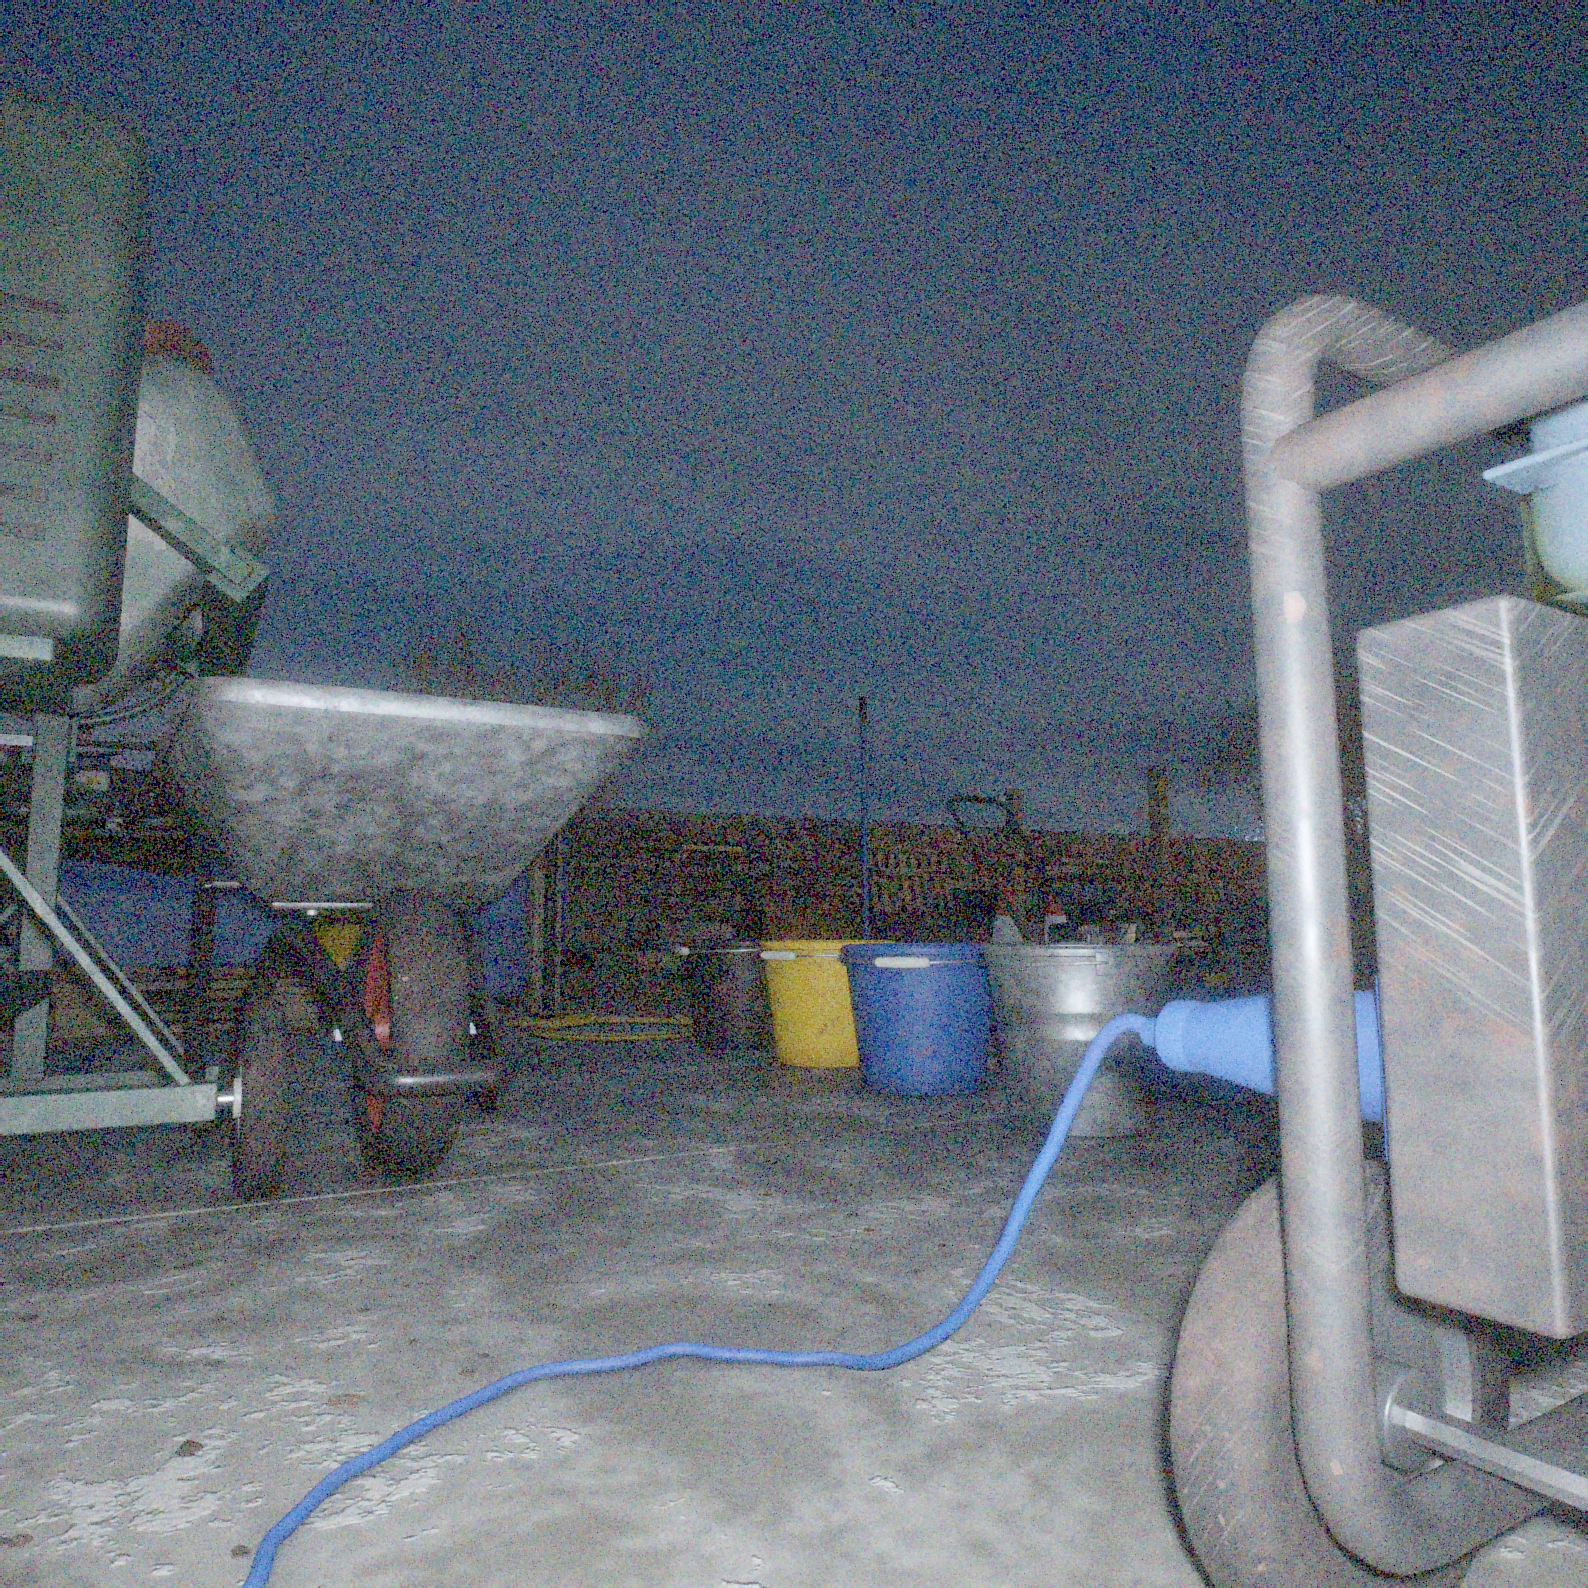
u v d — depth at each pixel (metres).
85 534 0.933
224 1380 0.698
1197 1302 0.425
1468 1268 0.359
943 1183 1.230
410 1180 1.251
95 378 0.948
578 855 8.800
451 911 1.280
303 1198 1.170
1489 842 0.361
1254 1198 0.448
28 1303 0.834
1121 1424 0.636
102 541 0.947
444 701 1.203
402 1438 0.607
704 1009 2.565
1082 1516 0.537
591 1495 0.559
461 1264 0.943
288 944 1.447
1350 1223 0.372
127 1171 1.286
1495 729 0.362
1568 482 0.391
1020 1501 0.552
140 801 7.244
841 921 5.760
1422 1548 0.373
